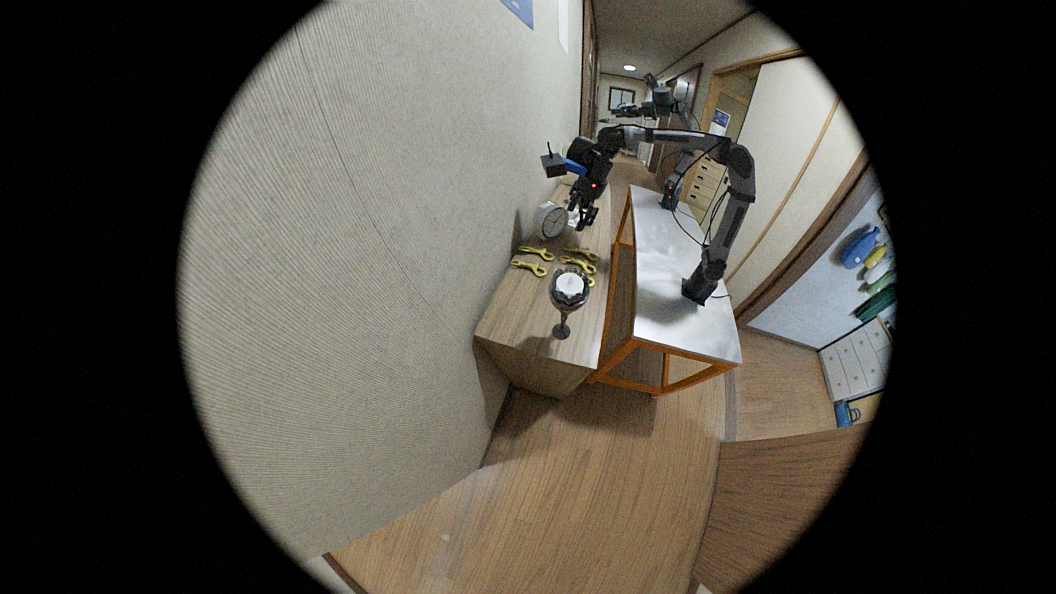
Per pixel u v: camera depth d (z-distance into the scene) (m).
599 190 0.408
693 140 0.201
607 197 0.732
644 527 0.353
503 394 0.759
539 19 0.153
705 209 2.117
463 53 0.105
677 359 0.889
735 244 0.878
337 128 0.055
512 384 0.858
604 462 0.619
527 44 0.187
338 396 0.103
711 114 0.866
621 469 0.584
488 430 0.639
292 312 0.064
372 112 0.073
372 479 0.117
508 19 0.105
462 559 0.270
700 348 0.357
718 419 0.617
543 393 0.797
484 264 0.380
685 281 0.483
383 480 0.135
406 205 0.161
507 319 0.394
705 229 1.308
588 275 0.460
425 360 0.250
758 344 0.827
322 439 0.072
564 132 0.724
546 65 0.302
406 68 0.069
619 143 0.290
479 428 0.533
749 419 0.540
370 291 0.144
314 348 0.083
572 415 0.777
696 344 0.365
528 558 0.306
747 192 0.185
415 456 0.217
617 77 2.548
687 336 0.381
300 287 0.070
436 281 0.249
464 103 0.164
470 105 0.176
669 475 0.508
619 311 1.108
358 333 0.133
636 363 0.908
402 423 0.197
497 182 0.334
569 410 0.793
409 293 0.202
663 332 0.395
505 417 0.779
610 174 2.650
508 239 0.467
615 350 0.517
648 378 0.850
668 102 0.306
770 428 0.433
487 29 0.098
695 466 0.495
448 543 0.323
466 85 0.147
